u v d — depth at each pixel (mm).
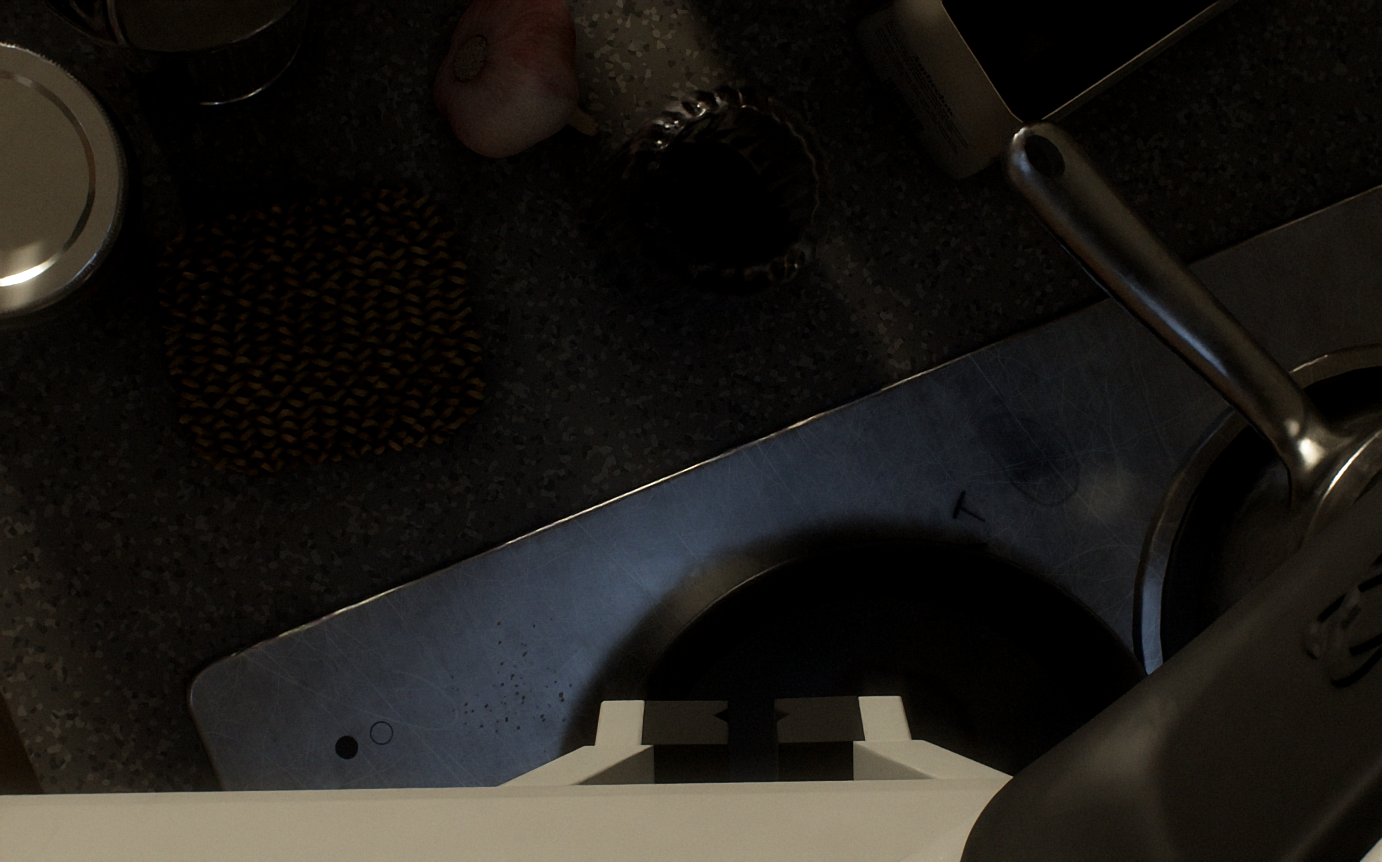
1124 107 761
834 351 744
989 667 731
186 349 694
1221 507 749
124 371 709
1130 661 709
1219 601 727
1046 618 717
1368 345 765
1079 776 93
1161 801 90
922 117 728
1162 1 763
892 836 190
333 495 718
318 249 700
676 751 238
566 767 229
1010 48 714
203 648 711
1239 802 85
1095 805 91
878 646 725
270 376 697
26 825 197
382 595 714
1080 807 91
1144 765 92
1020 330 750
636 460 733
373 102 722
